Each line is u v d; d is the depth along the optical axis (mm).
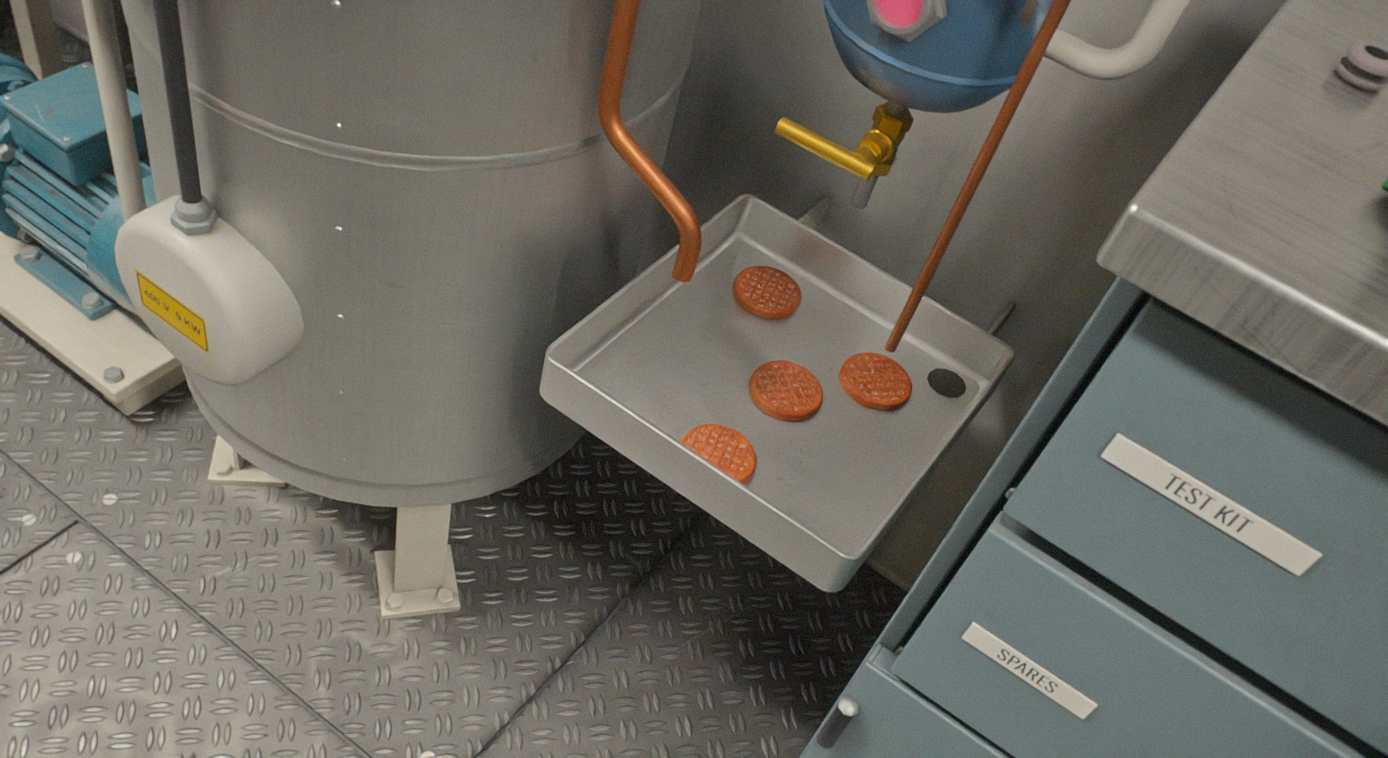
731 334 974
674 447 829
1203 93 884
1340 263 415
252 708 1154
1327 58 521
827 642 1330
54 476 1282
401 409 979
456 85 747
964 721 652
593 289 982
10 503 1250
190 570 1238
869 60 669
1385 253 425
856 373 961
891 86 679
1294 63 512
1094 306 1038
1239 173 443
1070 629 566
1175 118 907
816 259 1026
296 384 967
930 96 675
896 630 674
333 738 1149
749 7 1072
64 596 1193
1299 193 441
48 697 1123
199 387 1076
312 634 1217
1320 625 483
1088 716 592
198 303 868
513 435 1059
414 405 977
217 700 1153
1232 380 445
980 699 633
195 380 1076
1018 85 627
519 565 1319
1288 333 407
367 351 924
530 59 750
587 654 1262
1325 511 453
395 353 927
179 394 1385
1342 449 435
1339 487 444
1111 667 564
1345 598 469
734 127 1158
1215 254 407
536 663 1244
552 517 1370
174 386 1391
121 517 1264
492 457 1067
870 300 1017
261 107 770
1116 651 557
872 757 723
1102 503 513
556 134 809
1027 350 1105
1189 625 522
